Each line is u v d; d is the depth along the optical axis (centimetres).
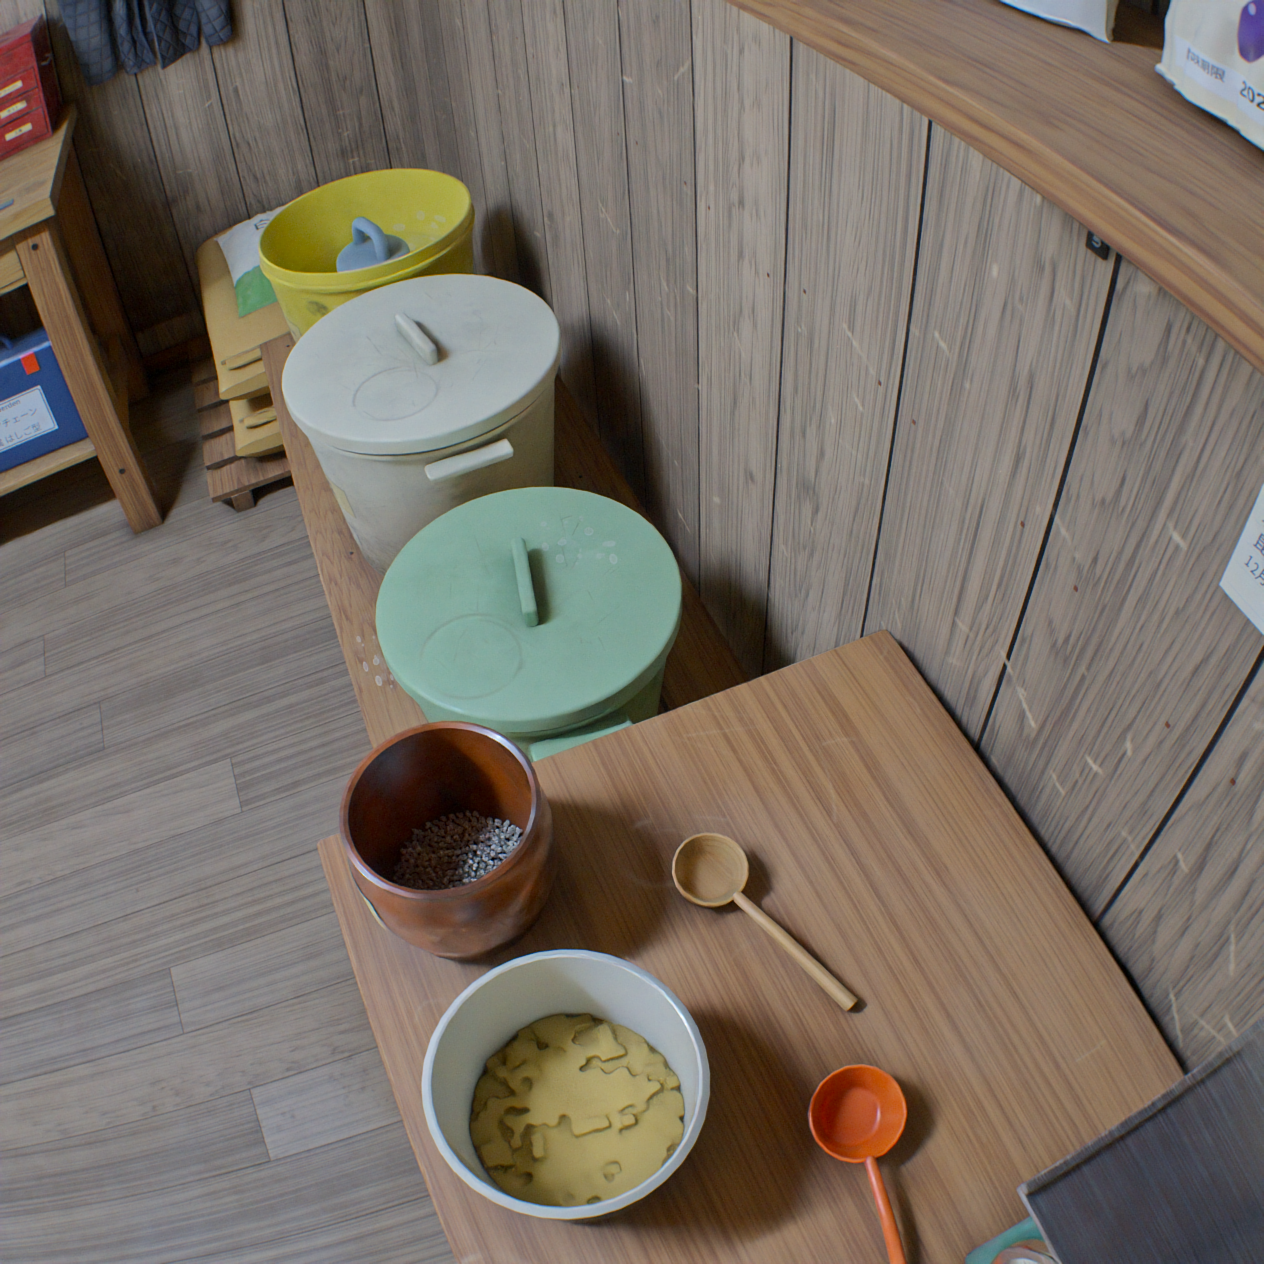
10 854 171.2
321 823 174.0
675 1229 64.6
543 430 136.9
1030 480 70.3
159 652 199.5
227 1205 132.7
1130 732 68.0
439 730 76.2
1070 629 71.4
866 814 84.1
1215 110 30.5
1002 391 69.7
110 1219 129.5
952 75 32.2
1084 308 58.3
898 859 81.4
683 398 131.4
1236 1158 40.3
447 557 115.9
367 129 239.5
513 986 68.0
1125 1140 42.2
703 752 88.7
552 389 136.5
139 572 214.0
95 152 211.1
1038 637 75.7
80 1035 149.4
